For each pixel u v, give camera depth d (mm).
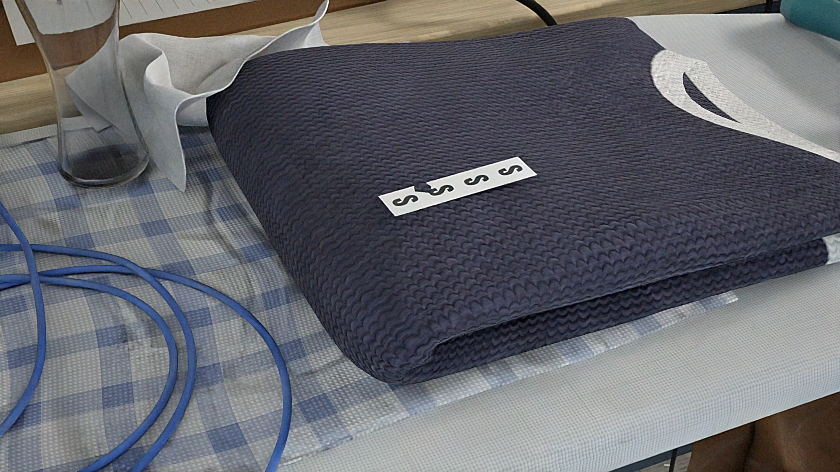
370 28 763
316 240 485
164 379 476
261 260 546
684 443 478
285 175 524
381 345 438
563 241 475
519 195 499
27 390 466
